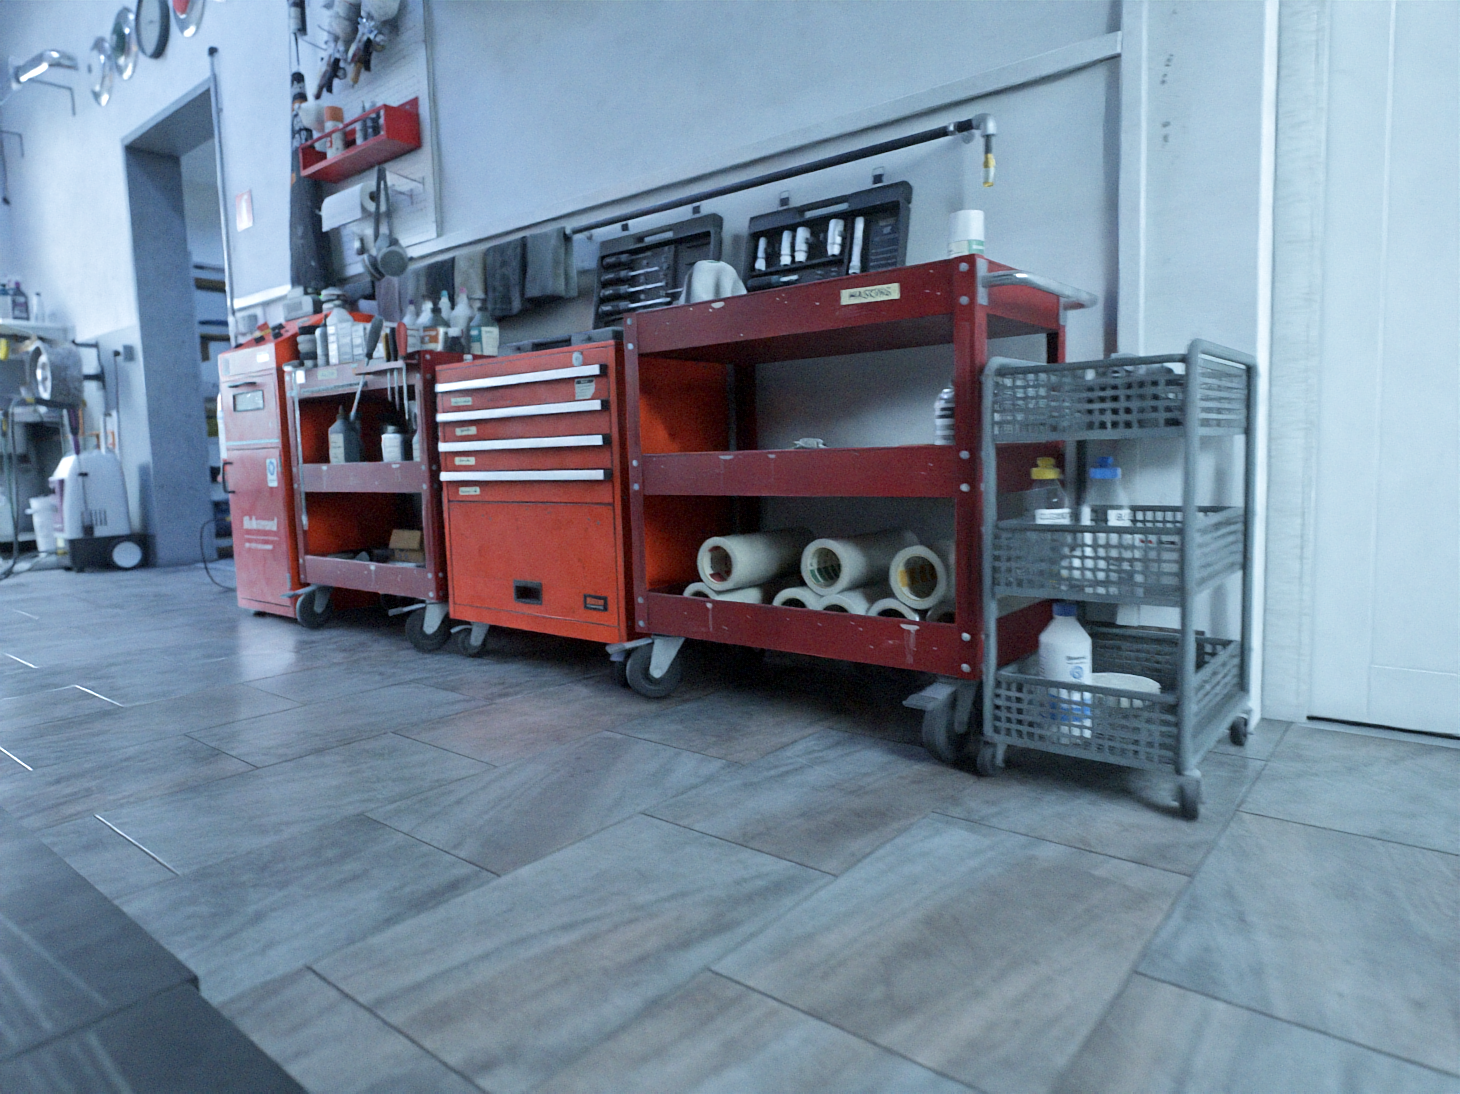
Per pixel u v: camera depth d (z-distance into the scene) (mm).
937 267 1444
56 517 4712
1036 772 1458
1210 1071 758
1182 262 1608
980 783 1418
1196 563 1310
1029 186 1766
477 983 918
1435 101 1472
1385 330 1541
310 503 2997
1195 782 1395
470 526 2347
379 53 3098
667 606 1893
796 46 2072
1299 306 1604
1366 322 1553
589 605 2077
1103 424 1419
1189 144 1584
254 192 3815
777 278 2084
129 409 4976
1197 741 1319
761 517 2260
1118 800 1334
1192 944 949
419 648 2511
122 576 4534
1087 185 1698
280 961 970
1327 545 1618
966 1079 757
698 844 1228
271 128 3672
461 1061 799
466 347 2660
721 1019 848
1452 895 1033
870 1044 806
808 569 1747
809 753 1582
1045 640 1393
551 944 987
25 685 2267
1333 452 1600
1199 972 899
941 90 1836
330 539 3054
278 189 3681
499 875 1157
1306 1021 819
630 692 2024
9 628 3110
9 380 6090
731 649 2349
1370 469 1568
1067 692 1377
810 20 2042
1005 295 1496
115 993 884
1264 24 1499
